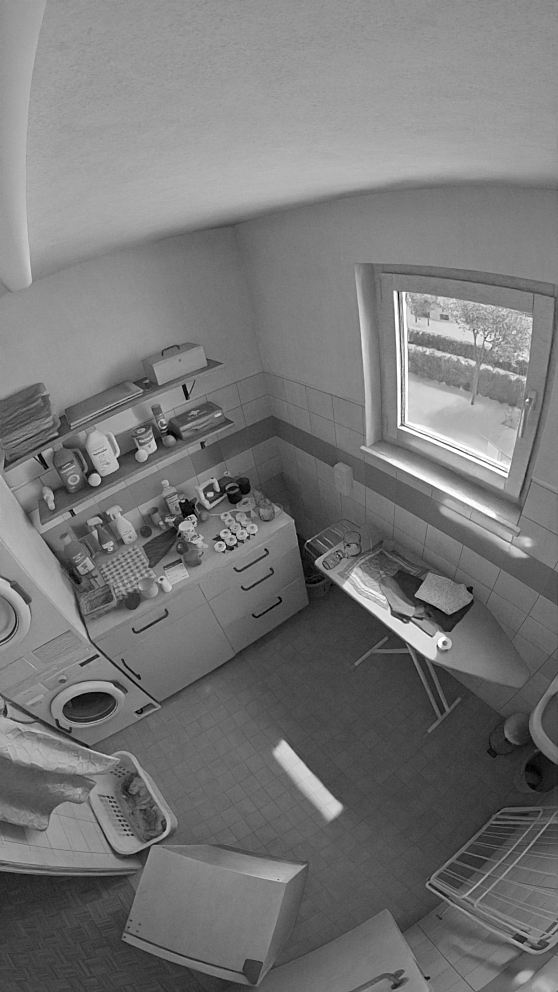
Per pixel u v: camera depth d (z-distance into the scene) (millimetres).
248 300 1874
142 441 1752
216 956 488
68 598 1621
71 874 820
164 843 1369
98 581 1824
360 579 1633
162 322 1672
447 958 419
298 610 2416
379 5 60
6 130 70
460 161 420
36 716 1569
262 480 2533
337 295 1354
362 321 1347
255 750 1815
